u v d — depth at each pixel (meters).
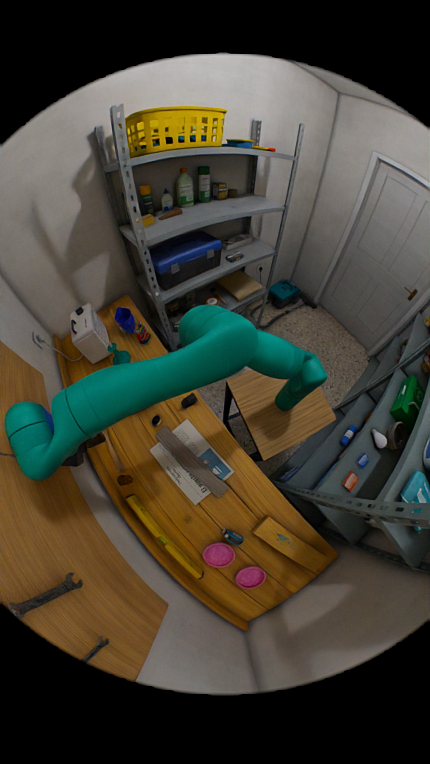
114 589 0.227
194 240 0.932
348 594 0.286
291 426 0.811
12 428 0.135
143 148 0.355
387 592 0.173
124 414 0.215
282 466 1.441
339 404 1.636
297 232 1.699
